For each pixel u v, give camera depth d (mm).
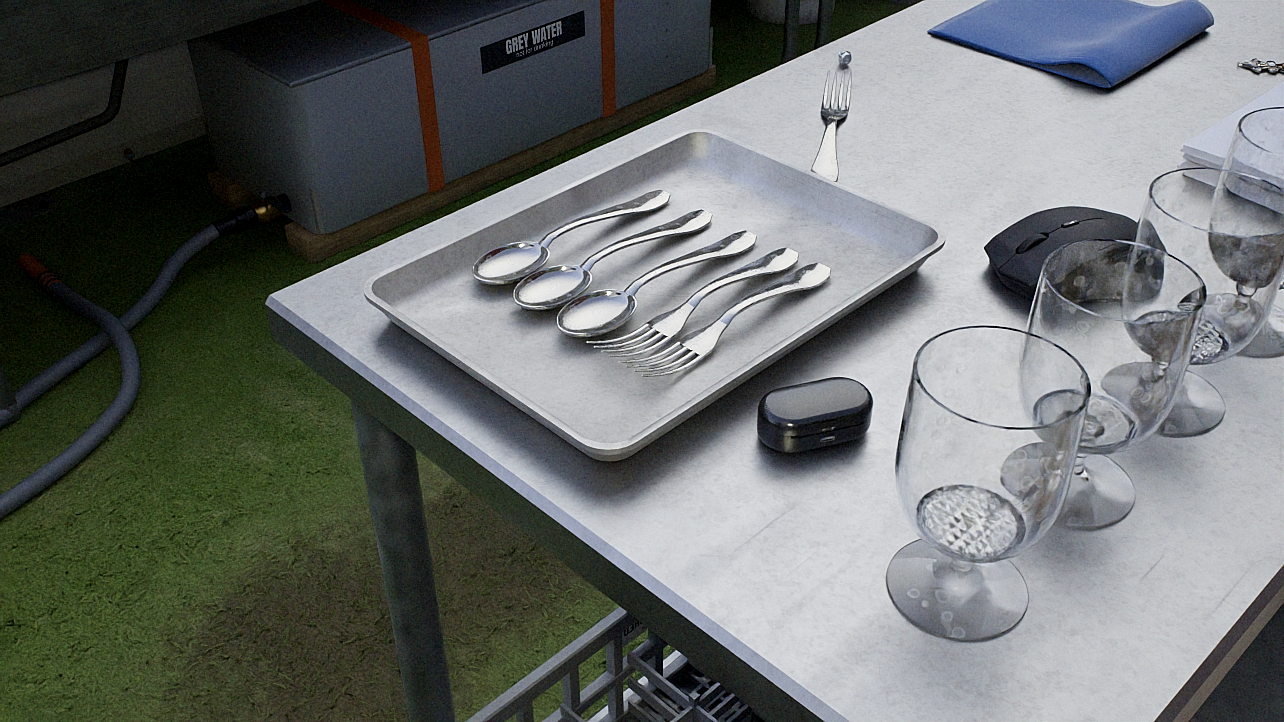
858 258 888
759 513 682
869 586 638
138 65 2823
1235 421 742
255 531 1952
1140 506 684
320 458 2091
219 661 1746
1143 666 596
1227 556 653
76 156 2810
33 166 2750
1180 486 697
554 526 691
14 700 1697
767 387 772
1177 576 642
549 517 691
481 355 799
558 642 1766
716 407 757
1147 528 670
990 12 1245
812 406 714
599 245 906
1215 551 656
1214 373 780
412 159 2629
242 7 2114
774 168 961
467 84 2648
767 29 3578
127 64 2652
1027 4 1261
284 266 2577
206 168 2917
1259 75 1135
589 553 675
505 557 1901
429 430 756
